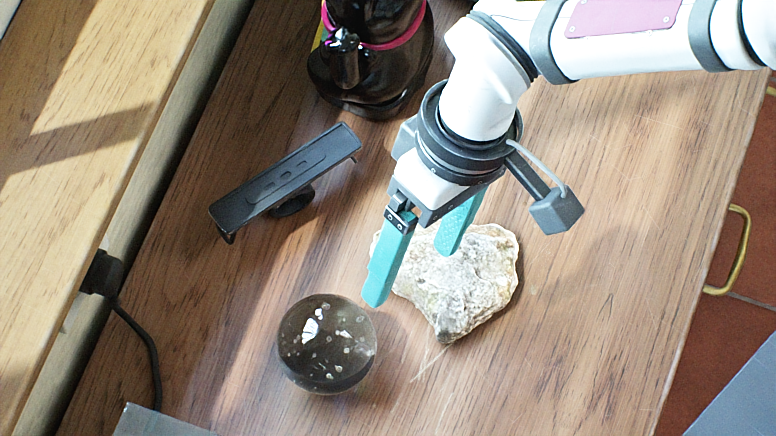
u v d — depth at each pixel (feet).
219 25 5.755
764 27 3.743
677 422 8.022
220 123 5.669
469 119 4.310
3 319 4.714
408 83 5.576
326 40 5.266
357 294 5.449
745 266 8.322
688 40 3.851
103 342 5.379
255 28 5.805
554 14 4.087
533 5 4.157
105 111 4.957
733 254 8.345
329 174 5.605
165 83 4.996
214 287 5.453
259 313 5.422
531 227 5.543
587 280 5.476
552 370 5.362
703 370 8.120
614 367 5.368
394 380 5.344
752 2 3.750
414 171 4.446
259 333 5.396
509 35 4.150
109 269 5.053
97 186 4.868
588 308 5.441
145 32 5.056
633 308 5.442
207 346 5.378
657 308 5.443
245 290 5.450
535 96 5.720
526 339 5.399
